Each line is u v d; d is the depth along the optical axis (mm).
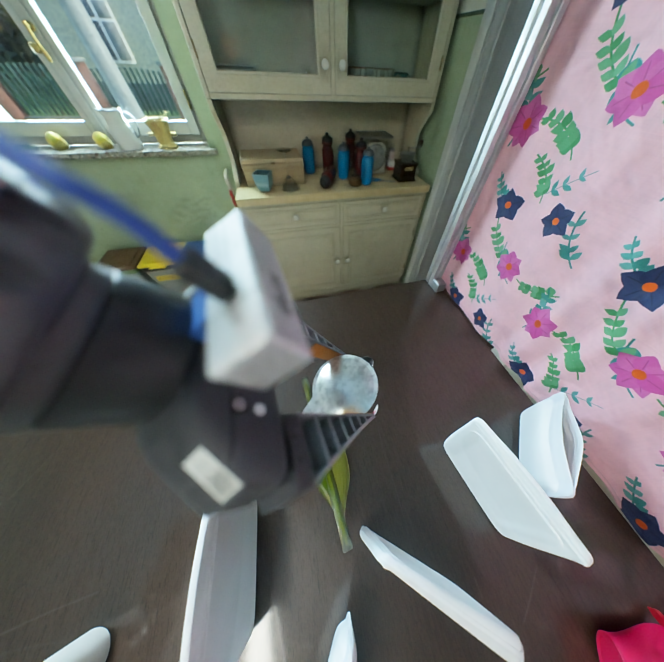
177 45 1015
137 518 393
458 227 666
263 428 99
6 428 63
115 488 418
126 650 306
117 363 72
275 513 404
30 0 900
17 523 383
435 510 415
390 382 578
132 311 77
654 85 299
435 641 321
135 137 1201
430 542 387
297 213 1294
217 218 1613
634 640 304
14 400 58
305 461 113
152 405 83
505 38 907
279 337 65
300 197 1214
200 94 1145
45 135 1121
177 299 96
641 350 363
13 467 433
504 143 507
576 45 365
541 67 415
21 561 355
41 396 62
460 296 755
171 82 1149
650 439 374
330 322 702
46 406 64
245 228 100
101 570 352
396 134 1504
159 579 348
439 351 647
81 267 65
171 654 306
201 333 91
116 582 345
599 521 414
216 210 1572
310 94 1059
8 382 51
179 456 84
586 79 364
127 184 1331
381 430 502
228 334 68
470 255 675
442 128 1216
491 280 619
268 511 105
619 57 328
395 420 517
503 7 839
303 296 1863
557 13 363
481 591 353
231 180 1463
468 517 411
